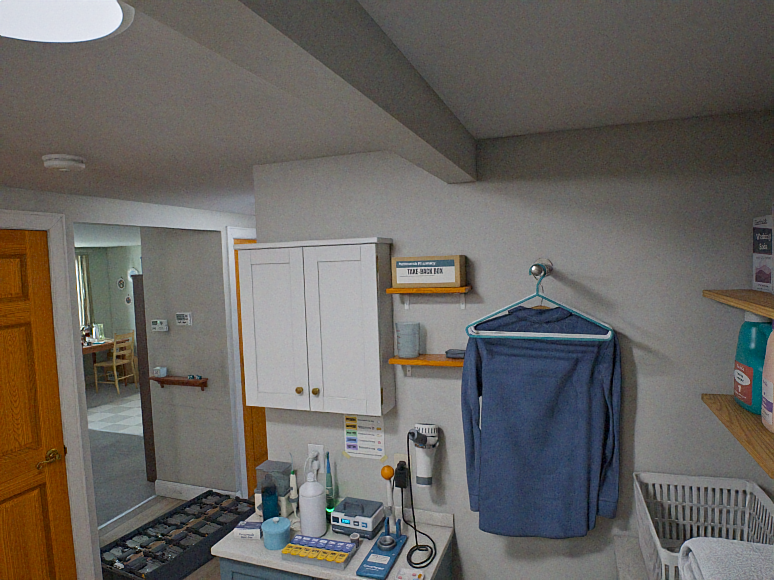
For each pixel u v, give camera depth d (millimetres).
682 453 1574
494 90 1215
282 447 2085
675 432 1577
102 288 8541
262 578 1723
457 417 1819
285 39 582
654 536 1226
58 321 2488
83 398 2626
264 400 1924
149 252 3953
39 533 2386
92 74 1012
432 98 1187
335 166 1914
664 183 1539
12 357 2289
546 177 1657
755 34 917
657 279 1565
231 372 3797
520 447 1619
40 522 2394
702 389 1542
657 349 1579
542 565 1750
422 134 1102
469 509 1828
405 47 950
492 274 1741
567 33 906
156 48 907
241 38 574
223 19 527
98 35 786
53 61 937
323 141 1675
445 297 1803
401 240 1845
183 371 3919
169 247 3880
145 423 4323
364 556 1679
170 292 3908
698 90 1245
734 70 1106
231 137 1573
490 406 1610
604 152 1591
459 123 1474
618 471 1570
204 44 585
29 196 2364
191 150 1725
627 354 1610
